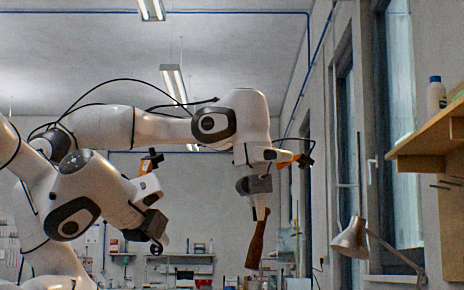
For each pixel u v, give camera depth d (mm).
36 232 1685
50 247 1680
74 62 8889
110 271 11329
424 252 2855
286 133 10332
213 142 1668
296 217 8627
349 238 2407
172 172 11655
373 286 3885
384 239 3924
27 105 11252
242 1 6815
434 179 2718
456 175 2391
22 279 11340
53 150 1682
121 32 7747
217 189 11572
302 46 7989
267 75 9361
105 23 7471
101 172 1380
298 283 5541
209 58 8649
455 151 2403
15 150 1389
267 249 11336
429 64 2797
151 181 1464
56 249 1687
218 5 6925
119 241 11430
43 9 7092
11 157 1400
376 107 4092
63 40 8042
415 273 3276
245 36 7825
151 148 1533
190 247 11185
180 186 11600
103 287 10726
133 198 1436
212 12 7022
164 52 8435
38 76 9554
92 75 9471
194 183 11605
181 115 11828
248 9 7020
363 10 4354
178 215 11496
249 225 11428
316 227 6554
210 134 1654
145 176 1483
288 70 9118
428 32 2814
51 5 6982
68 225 1378
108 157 11715
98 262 11366
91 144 1746
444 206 2525
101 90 10254
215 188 11577
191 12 7028
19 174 1437
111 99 10785
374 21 4207
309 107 7257
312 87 6951
